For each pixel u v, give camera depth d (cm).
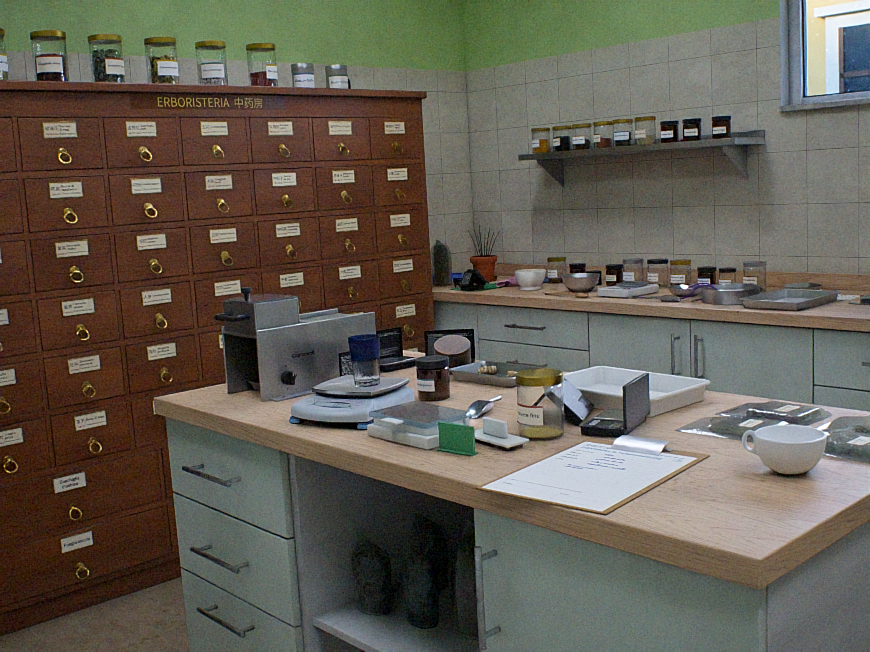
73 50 351.4
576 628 140.0
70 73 351.3
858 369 291.6
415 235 408.8
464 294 413.1
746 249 383.5
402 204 411.8
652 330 346.2
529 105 457.0
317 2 422.1
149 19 370.4
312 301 375.4
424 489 158.3
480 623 149.0
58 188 305.7
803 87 364.6
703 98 388.3
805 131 358.5
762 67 367.6
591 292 390.5
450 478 153.2
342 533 203.5
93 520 321.3
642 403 176.4
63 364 310.8
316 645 200.8
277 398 218.5
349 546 205.0
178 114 332.3
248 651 215.8
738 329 320.4
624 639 133.5
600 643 136.9
